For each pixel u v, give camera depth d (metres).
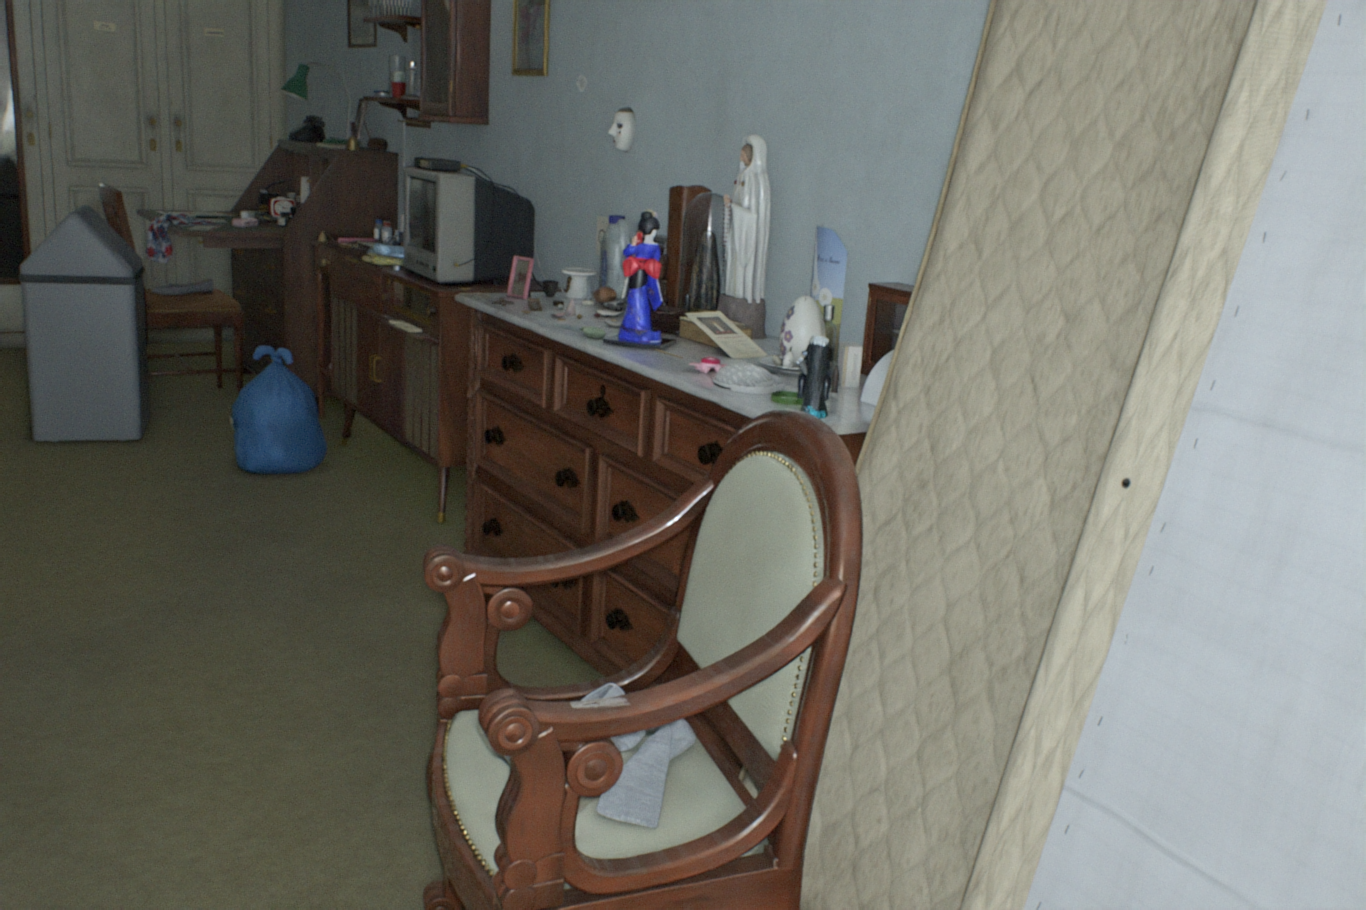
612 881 1.562
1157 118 1.855
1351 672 1.172
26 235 6.128
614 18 3.676
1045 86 2.029
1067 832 1.404
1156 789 1.322
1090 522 1.443
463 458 4.004
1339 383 1.229
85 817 2.318
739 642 1.784
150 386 5.656
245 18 6.411
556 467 3.102
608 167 3.780
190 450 4.700
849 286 2.878
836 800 2.059
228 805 2.385
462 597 1.938
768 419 1.862
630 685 2.061
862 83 2.784
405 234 4.163
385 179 5.268
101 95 6.156
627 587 2.826
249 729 2.673
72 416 4.655
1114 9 1.936
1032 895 1.431
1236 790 1.249
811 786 1.634
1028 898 1.435
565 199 4.034
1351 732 1.160
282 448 4.372
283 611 3.293
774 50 3.043
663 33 3.458
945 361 2.111
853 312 2.874
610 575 2.865
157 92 6.285
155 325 5.117
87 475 4.322
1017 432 1.971
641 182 3.624
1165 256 1.816
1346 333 1.232
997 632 1.912
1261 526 1.272
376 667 3.003
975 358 2.059
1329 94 1.280
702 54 3.306
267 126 6.599
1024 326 1.998
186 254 6.545
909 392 2.160
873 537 2.146
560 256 4.097
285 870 2.197
